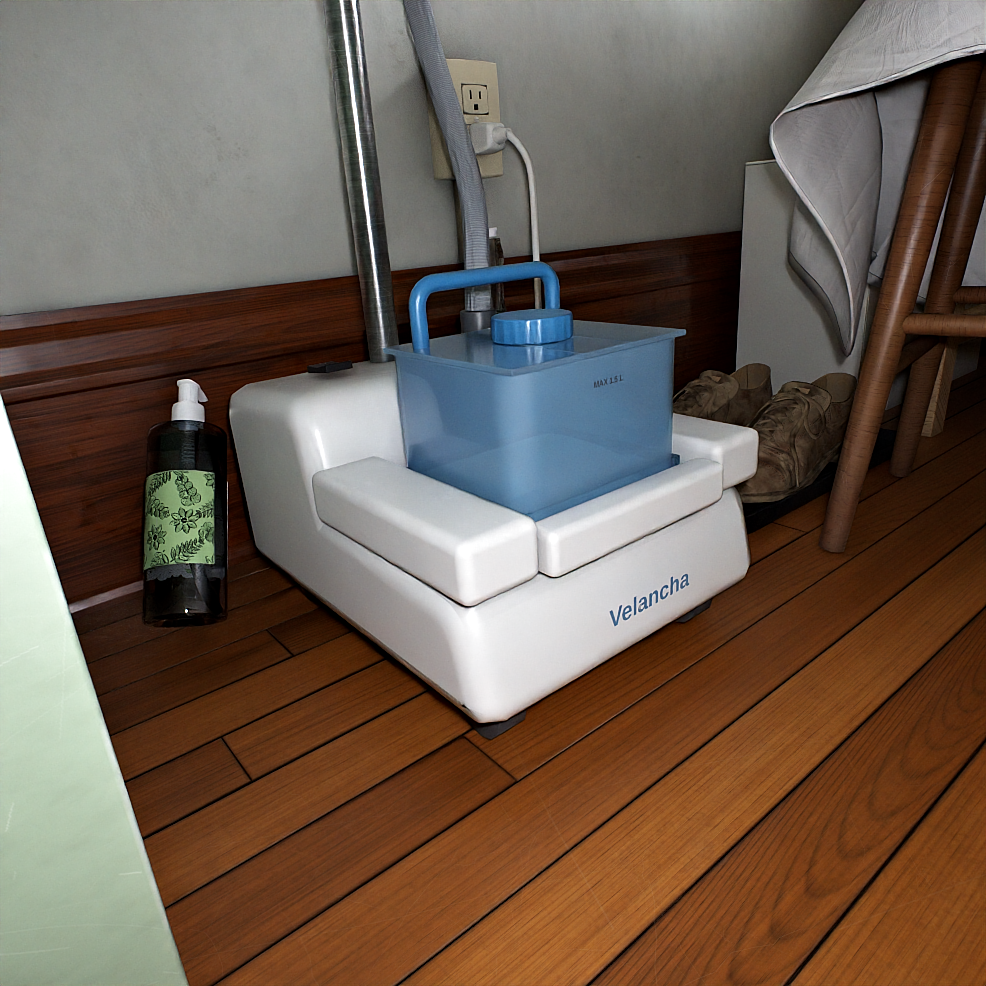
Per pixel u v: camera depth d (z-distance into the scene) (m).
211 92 0.657
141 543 0.692
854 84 0.500
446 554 0.387
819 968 0.318
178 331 0.671
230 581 0.714
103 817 0.186
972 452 0.912
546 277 0.544
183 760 0.473
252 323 0.713
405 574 0.444
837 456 0.889
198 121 0.656
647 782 0.427
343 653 0.579
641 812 0.406
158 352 0.663
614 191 1.002
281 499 0.566
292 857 0.393
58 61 0.582
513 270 0.521
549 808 0.413
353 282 0.780
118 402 0.650
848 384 0.925
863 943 0.327
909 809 0.395
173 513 0.595
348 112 0.576
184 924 0.359
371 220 0.605
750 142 1.166
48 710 0.171
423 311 0.481
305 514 0.534
